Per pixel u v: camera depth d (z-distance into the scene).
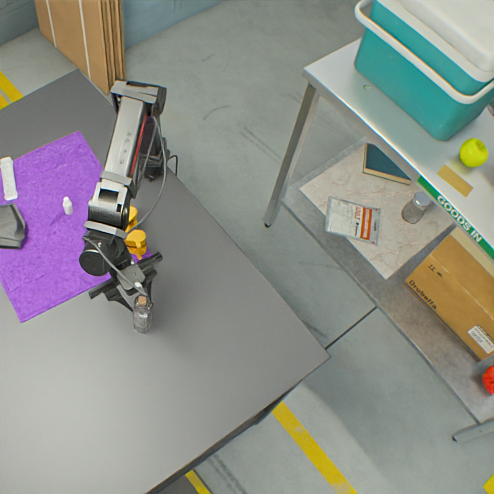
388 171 2.082
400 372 2.056
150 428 1.219
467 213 1.303
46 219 1.414
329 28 2.747
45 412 1.237
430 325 1.885
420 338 1.869
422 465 1.924
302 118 1.661
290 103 2.544
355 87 1.457
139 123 1.020
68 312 1.323
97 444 1.209
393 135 1.394
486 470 1.903
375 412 2.003
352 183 2.105
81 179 1.456
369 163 2.097
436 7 1.128
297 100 2.551
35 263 1.368
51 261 1.369
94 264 1.045
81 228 1.401
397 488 1.898
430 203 2.068
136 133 1.021
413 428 1.975
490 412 1.762
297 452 1.961
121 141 1.024
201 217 1.409
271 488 1.917
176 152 2.446
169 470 1.185
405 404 2.010
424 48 1.223
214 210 2.332
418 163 1.360
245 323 1.302
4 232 1.347
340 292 2.183
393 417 1.994
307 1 2.833
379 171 2.083
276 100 2.552
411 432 1.970
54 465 1.194
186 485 1.926
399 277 1.956
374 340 2.106
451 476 1.903
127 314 1.318
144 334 1.299
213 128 2.493
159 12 2.613
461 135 1.396
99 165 1.471
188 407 1.234
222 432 1.212
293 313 1.309
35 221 1.412
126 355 1.281
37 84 2.624
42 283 1.348
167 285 1.342
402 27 1.238
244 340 1.287
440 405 2.003
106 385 1.257
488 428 1.704
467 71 1.151
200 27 2.750
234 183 2.380
